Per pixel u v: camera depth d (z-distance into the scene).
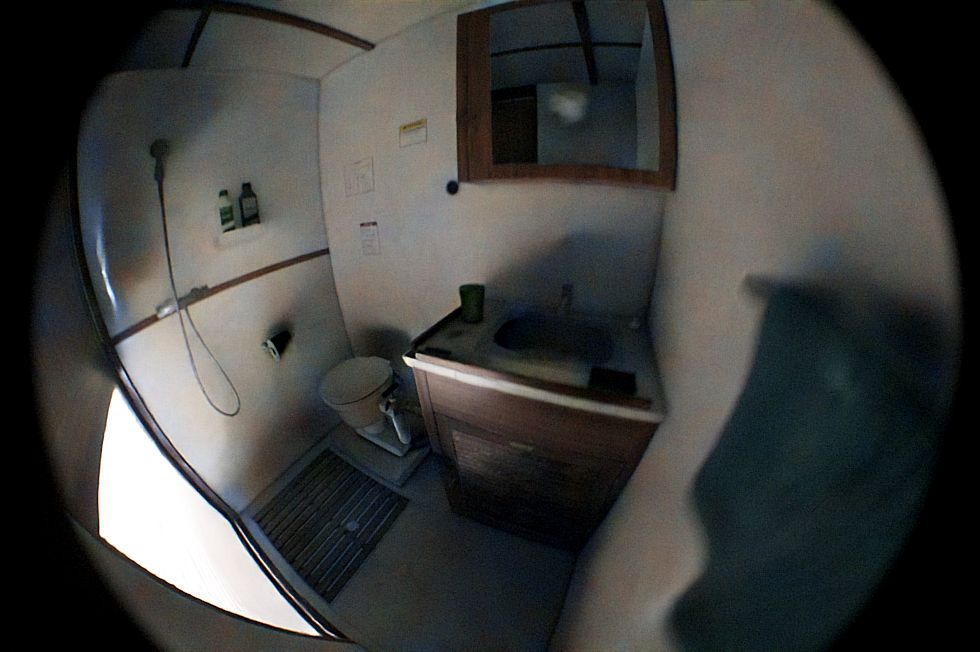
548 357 0.801
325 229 1.138
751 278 0.118
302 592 0.511
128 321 0.331
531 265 0.831
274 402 0.984
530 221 0.771
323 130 0.898
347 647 0.332
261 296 0.883
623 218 0.660
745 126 0.159
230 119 0.502
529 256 0.820
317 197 1.040
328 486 1.011
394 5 0.421
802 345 0.060
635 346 0.619
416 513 0.944
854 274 0.060
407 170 0.846
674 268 0.493
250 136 0.618
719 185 0.256
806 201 0.097
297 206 0.953
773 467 0.064
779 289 0.082
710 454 0.115
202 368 0.640
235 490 0.723
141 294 0.374
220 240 0.602
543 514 0.716
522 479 0.661
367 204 0.978
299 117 0.785
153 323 0.431
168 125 0.279
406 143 0.797
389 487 1.053
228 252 0.698
